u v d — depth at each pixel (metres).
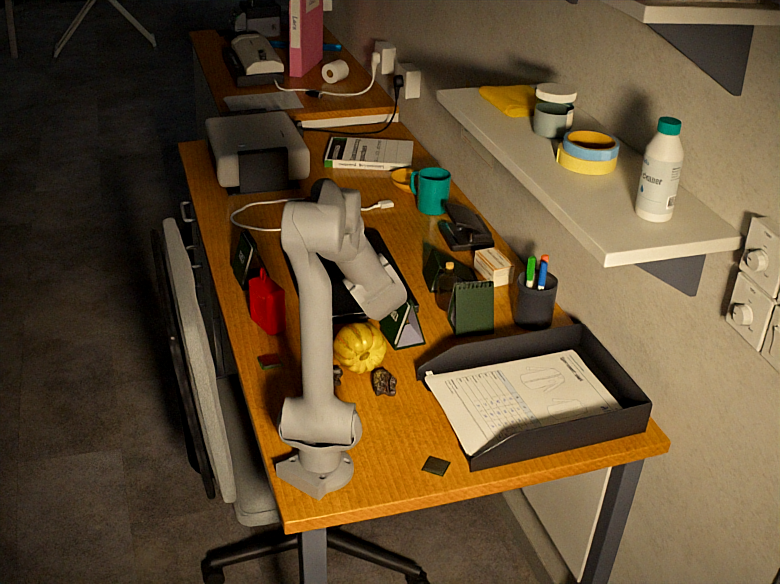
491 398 1.541
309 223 1.108
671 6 1.007
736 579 1.346
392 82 2.749
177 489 2.359
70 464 2.412
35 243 3.468
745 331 1.225
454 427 1.476
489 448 1.398
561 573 2.011
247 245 1.827
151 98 4.910
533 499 1.911
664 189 1.231
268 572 2.132
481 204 2.200
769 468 1.245
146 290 3.200
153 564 2.128
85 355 2.850
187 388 1.531
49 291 3.169
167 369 2.809
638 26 1.424
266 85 2.818
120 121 4.604
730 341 1.310
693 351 1.410
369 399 1.563
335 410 1.316
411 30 2.512
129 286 3.219
